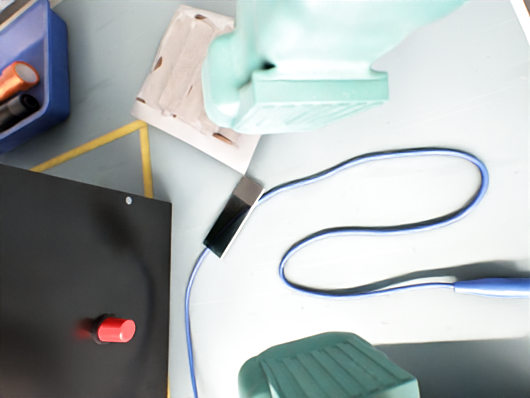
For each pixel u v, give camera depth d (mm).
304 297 224
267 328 232
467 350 178
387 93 74
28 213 158
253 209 252
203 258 264
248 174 259
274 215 243
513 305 172
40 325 160
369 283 206
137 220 239
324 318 215
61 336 171
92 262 195
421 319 190
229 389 238
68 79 388
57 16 394
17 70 392
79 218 188
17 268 151
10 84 399
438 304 188
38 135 404
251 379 93
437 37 210
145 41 340
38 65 422
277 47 60
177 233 282
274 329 230
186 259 274
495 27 196
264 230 245
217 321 251
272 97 66
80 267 186
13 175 152
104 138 345
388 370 81
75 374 177
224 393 240
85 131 363
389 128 215
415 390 76
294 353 98
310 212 231
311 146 238
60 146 380
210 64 82
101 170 340
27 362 152
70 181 183
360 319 205
